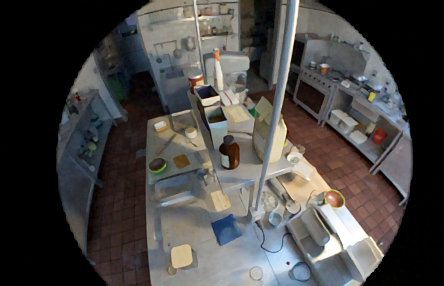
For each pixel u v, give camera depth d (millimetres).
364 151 2295
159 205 1050
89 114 2230
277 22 2993
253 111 1606
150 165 1206
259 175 592
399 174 1788
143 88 4585
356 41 2304
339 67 2598
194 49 2609
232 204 1047
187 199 1079
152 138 1484
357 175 2237
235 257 833
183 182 1172
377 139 2362
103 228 1778
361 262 660
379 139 2329
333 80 2508
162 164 1247
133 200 2056
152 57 2692
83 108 2123
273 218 966
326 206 925
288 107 3542
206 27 2653
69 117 1916
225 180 581
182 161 1267
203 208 996
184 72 2786
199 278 764
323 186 1089
